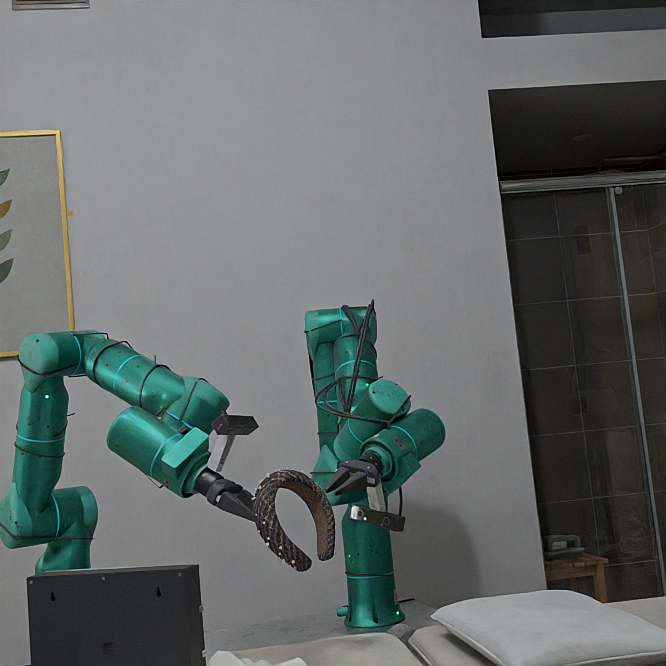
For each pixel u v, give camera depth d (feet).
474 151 9.842
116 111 9.401
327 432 7.425
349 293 9.497
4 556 8.789
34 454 6.482
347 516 7.584
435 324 9.576
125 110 9.414
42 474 6.539
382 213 9.637
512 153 12.593
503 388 9.592
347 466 5.881
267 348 9.326
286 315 9.388
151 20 9.553
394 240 9.621
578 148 12.678
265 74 9.644
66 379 9.042
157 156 9.402
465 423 9.499
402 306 9.553
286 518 9.161
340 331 7.426
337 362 7.065
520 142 12.096
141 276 9.246
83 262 9.189
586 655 4.489
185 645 4.711
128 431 5.465
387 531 7.552
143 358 6.200
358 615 7.405
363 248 9.569
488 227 9.768
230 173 9.479
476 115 9.891
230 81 9.588
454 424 9.483
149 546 8.965
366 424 6.344
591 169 13.759
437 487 9.388
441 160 9.784
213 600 8.985
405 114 9.791
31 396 6.415
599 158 13.334
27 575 8.796
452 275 9.659
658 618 5.645
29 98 9.303
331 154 9.638
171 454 5.275
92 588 4.900
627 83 10.207
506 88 9.968
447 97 9.872
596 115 11.259
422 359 9.517
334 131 9.670
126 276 9.227
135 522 8.974
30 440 6.472
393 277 9.575
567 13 13.022
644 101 10.906
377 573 7.421
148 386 5.974
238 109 9.565
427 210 9.703
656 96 10.766
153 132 9.425
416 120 9.799
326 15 9.801
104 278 9.197
